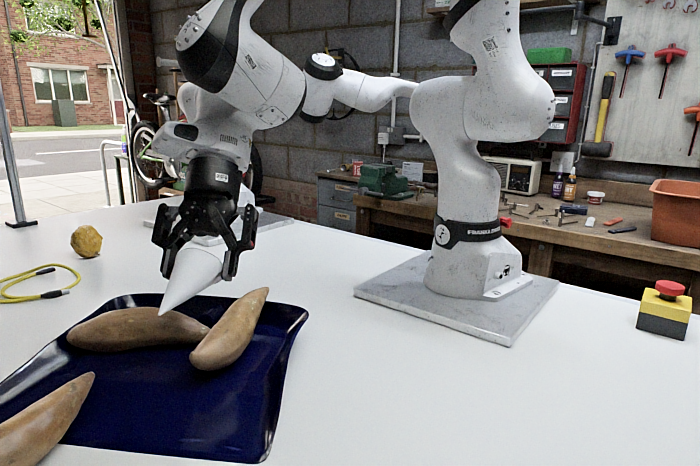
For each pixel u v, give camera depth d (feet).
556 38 6.072
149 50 11.625
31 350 2.126
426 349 2.224
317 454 1.548
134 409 1.718
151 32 11.581
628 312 2.682
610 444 1.627
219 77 1.797
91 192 19.754
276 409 1.659
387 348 2.224
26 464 1.390
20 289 2.779
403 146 7.842
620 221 5.026
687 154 5.378
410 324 2.470
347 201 6.892
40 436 1.436
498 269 2.739
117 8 10.923
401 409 1.785
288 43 8.919
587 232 4.552
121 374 1.906
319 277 3.090
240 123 2.112
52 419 1.485
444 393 1.890
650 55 5.393
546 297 2.752
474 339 2.330
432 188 6.523
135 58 11.384
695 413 1.805
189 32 1.744
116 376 1.892
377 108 4.725
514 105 2.297
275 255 3.501
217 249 3.603
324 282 3.008
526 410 1.798
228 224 2.046
